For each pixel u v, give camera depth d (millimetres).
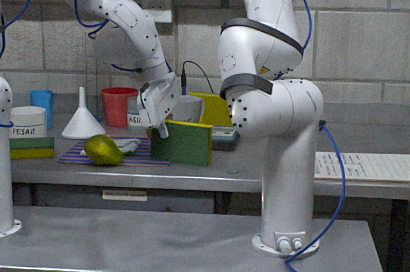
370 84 2142
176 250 1380
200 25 2152
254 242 1396
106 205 1676
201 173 1654
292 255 1346
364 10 2100
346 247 1405
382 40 2110
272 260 1341
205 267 1307
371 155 1802
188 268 1302
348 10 2104
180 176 1631
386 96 2145
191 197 1651
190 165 1715
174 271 1289
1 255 1347
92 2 1484
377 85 2141
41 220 1523
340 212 2247
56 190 1679
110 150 1670
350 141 1952
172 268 1302
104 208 1678
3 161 1402
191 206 1656
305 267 1313
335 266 1319
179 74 2197
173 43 2171
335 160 1754
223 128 1933
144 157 1762
